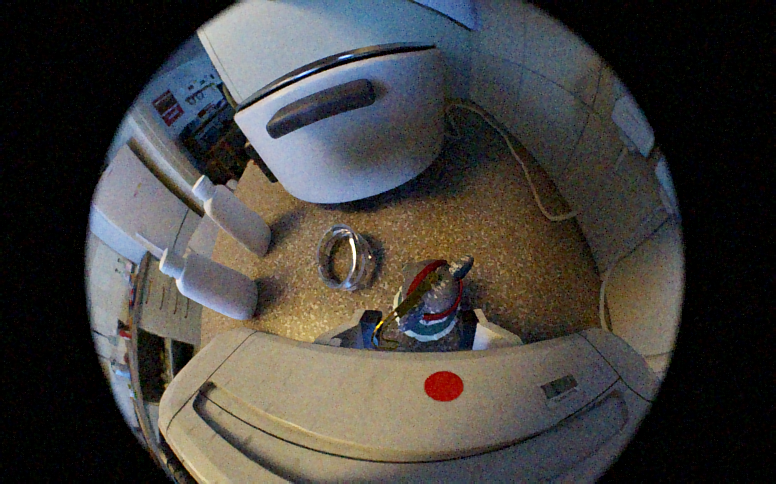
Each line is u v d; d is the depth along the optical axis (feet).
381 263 0.643
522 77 0.456
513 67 0.457
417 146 0.525
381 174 0.560
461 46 0.646
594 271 0.463
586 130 0.294
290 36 0.459
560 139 0.476
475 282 0.564
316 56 0.693
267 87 0.493
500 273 0.558
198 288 0.393
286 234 0.774
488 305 0.529
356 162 0.495
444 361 0.184
